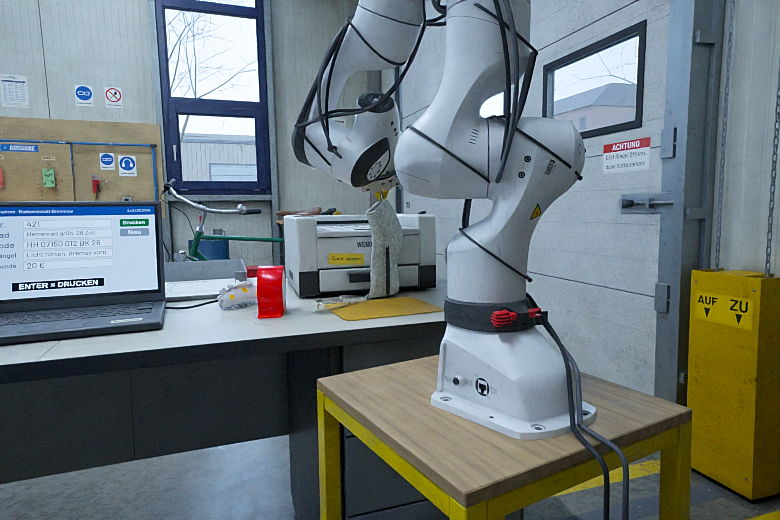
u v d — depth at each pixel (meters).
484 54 0.631
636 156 2.106
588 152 2.374
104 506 1.704
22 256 1.060
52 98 4.901
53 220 1.092
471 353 0.657
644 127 2.064
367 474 0.984
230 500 1.717
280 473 1.881
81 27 4.931
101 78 5.018
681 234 1.878
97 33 4.977
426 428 0.614
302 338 0.884
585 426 0.586
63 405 1.438
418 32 0.836
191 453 2.050
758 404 1.631
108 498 1.750
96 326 0.897
